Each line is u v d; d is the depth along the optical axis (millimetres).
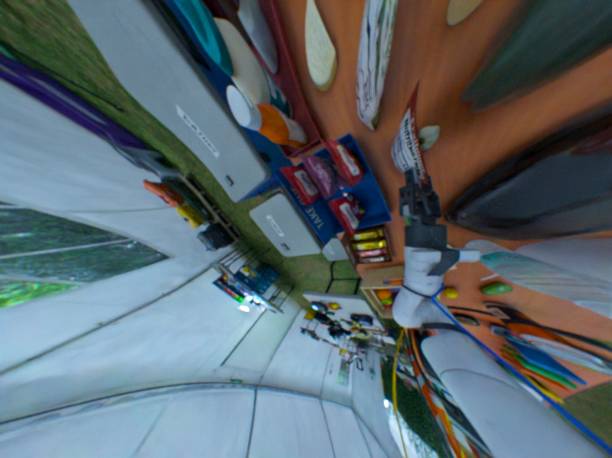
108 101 1347
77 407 1347
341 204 301
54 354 1291
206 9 171
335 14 213
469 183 263
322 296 1008
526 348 561
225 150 479
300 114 286
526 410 112
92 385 1368
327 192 276
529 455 105
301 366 3071
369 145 291
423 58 202
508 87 162
